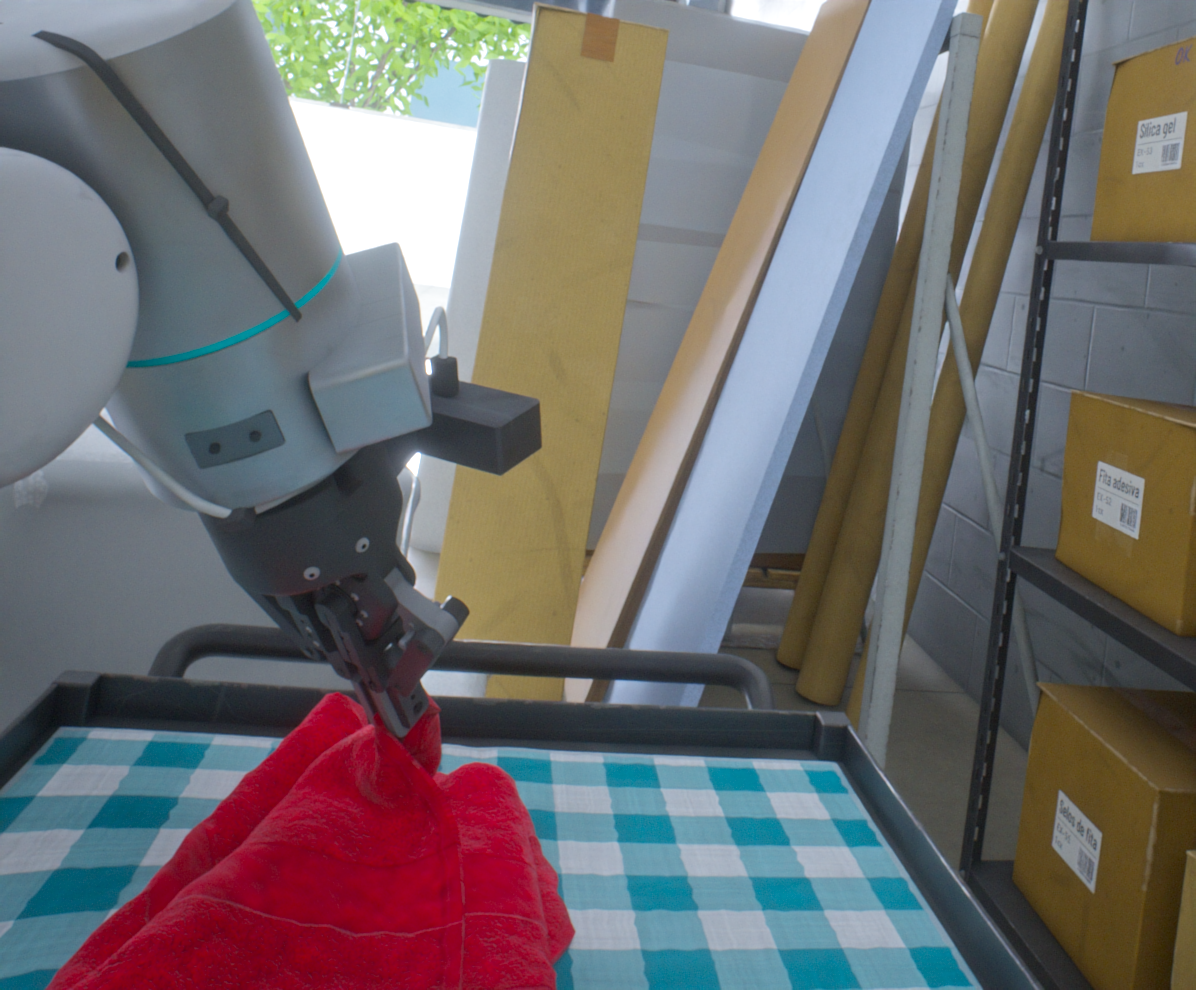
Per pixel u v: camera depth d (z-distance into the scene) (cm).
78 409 33.6
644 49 168.2
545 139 163.8
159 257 36.8
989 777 178.0
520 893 51.7
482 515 159.4
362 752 54.8
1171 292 224.4
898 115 192.6
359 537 46.4
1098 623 150.5
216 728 68.0
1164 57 166.1
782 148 270.7
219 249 37.8
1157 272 230.2
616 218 166.0
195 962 43.3
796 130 263.9
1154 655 137.7
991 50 279.0
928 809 214.7
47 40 33.1
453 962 46.6
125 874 52.0
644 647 211.8
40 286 32.1
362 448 46.6
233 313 38.8
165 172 35.9
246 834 52.3
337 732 58.9
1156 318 227.9
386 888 50.0
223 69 36.8
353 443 42.5
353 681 53.0
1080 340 255.4
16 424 31.8
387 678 51.8
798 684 262.5
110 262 34.2
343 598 48.6
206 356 38.9
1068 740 162.0
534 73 164.1
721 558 187.7
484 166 347.7
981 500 291.3
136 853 53.7
